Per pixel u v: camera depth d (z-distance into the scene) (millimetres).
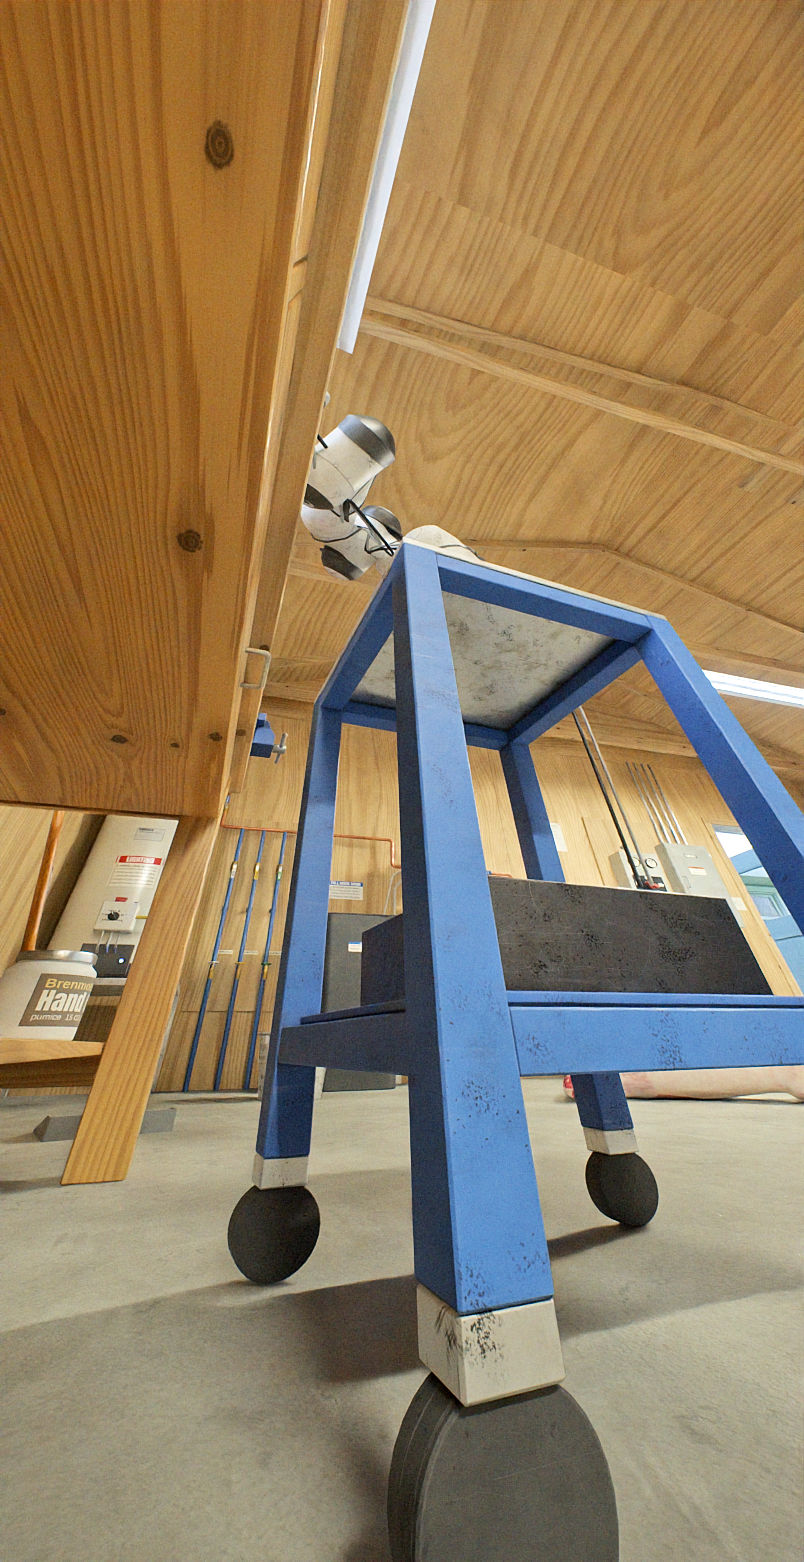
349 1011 406
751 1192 614
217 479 456
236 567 540
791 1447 232
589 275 2204
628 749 4713
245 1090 2132
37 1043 454
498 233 1943
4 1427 252
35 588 561
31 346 368
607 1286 386
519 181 1827
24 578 549
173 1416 258
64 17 251
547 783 4107
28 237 318
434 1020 250
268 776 3426
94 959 736
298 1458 230
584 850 3723
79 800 1042
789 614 3903
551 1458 170
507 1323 185
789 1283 386
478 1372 174
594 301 2313
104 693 729
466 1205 202
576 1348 309
